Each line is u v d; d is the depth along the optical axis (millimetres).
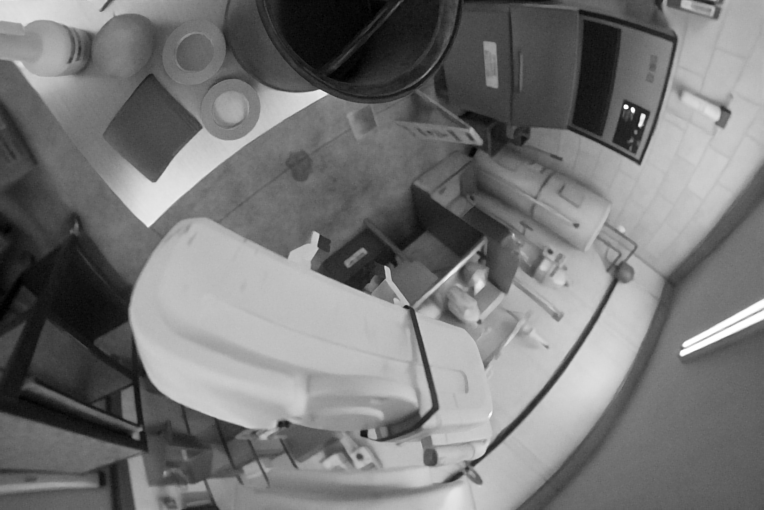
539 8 827
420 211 2450
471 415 106
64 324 391
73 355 417
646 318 1357
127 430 452
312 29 413
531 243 2139
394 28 402
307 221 1771
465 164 2209
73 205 642
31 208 427
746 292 399
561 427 1164
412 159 2097
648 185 1332
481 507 947
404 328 132
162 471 645
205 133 408
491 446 1225
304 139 1439
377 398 78
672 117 892
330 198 1795
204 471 958
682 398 516
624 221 1711
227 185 1274
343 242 2110
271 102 464
